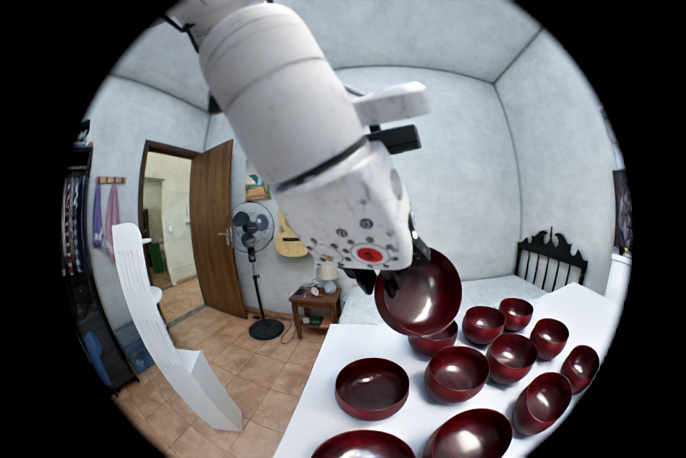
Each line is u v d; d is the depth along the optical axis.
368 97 0.081
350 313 1.129
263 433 0.458
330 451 0.101
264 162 0.079
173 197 2.348
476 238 1.430
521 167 1.177
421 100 0.071
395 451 0.093
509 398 0.111
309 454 0.101
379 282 0.204
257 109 0.060
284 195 0.094
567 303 0.233
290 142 0.071
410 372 0.271
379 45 1.022
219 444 0.245
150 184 3.262
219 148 1.552
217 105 0.066
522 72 0.543
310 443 0.123
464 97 1.249
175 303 1.720
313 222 0.125
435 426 0.130
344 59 1.258
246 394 0.738
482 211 1.391
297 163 0.078
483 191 1.366
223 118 1.705
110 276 0.503
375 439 0.117
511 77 0.747
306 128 0.069
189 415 0.338
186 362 0.409
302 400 0.213
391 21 0.676
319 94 0.064
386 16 0.621
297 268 1.741
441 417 0.145
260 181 1.694
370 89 1.414
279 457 0.084
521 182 1.227
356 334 0.427
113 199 0.553
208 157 1.600
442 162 1.408
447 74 1.231
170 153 1.271
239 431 0.409
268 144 0.071
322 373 0.288
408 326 0.213
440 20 0.513
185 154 1.490
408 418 0.162
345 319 1.057
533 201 1.074
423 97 0.070
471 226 1.428
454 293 0.208
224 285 1.735
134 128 0.605
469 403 0.150
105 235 0.481
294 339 1.478
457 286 0.204
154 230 3.601
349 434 0.119
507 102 1.033
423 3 0.370
